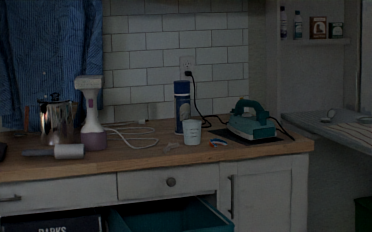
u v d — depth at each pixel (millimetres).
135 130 2601
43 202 2116
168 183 2207
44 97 2585
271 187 2378
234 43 2873
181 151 2233
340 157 3160
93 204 2194
